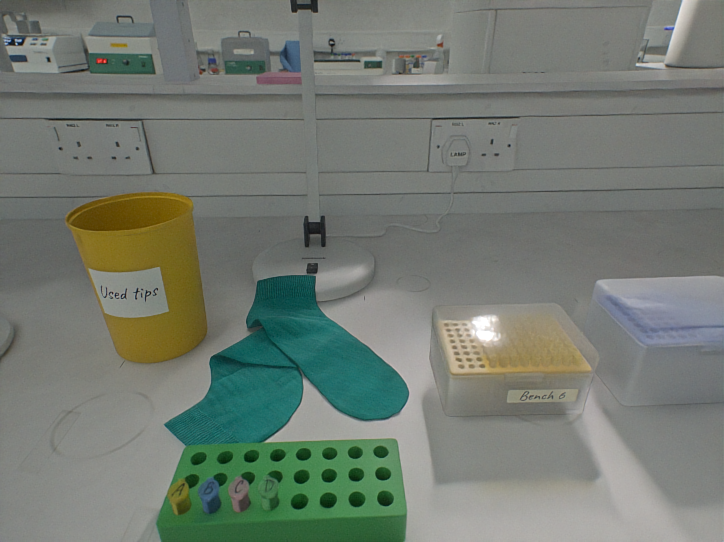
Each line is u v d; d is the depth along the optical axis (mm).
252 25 3418
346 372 464
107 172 794
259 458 342
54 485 357
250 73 3044
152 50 2939
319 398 436
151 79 777
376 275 650
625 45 1000
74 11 3347
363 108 769
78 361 486
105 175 805
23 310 573
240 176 814
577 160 825
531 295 602
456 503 341
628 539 320
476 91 735
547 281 635
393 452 346
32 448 388
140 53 2937
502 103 774
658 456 380
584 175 837
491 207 859
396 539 313
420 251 719
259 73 3046
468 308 574
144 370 473
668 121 801
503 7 958
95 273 429
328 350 492
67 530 326
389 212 856
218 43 3412
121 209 494
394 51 3531
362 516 302
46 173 804
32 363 484
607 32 987
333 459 341
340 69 3009
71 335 527
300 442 355
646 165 835
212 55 3499
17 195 816
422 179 829
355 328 536
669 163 835
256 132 782
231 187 823
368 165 815
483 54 1000
